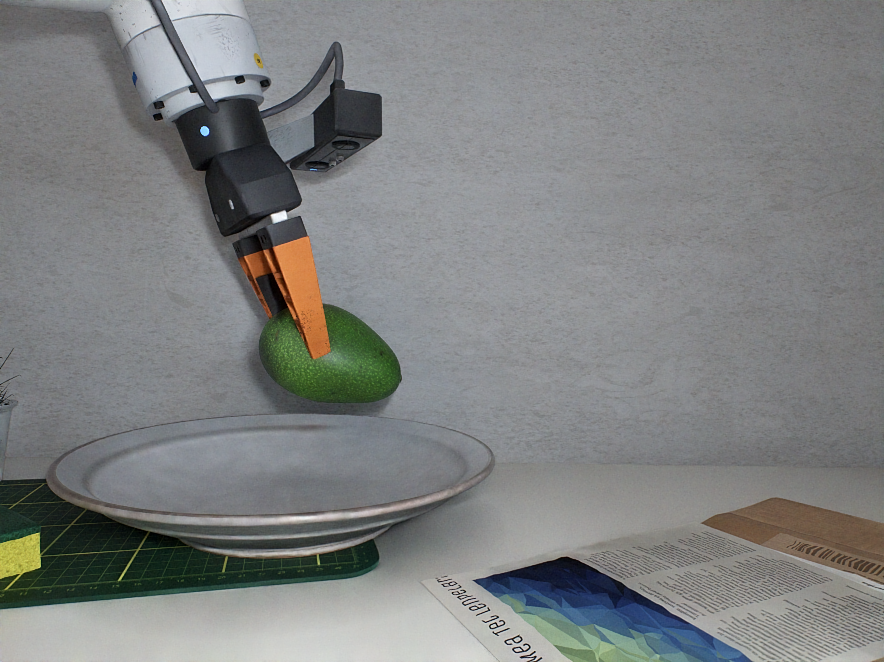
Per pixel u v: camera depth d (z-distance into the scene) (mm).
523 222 654
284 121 636
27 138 620
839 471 574
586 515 423
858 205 677
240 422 506
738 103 666
